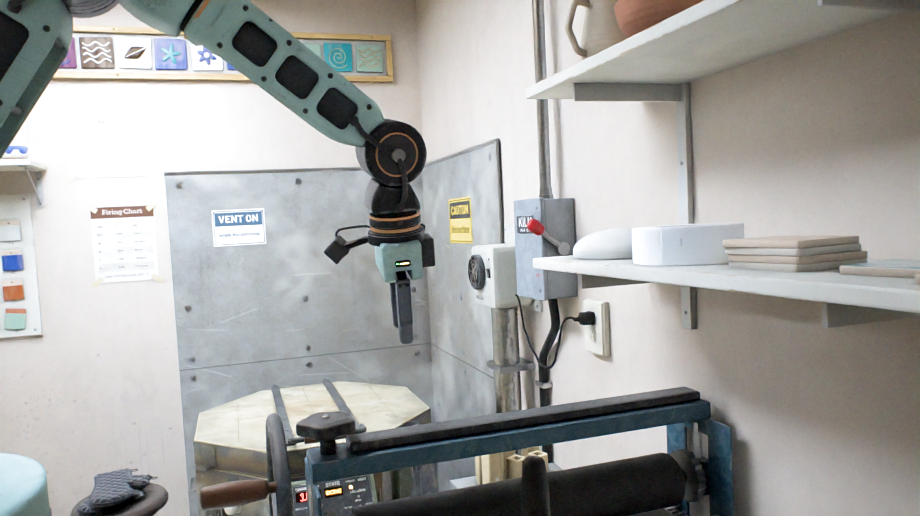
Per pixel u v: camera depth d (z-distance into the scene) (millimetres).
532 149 1792
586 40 1143
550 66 1662
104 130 2432
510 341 1847
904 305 562
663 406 1122
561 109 1623
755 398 1070
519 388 1869
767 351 1039
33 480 680
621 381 1447
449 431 1011
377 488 1791
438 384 2744
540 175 1639
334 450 973
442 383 2688
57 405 2428
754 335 1063
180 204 2505
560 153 1643
